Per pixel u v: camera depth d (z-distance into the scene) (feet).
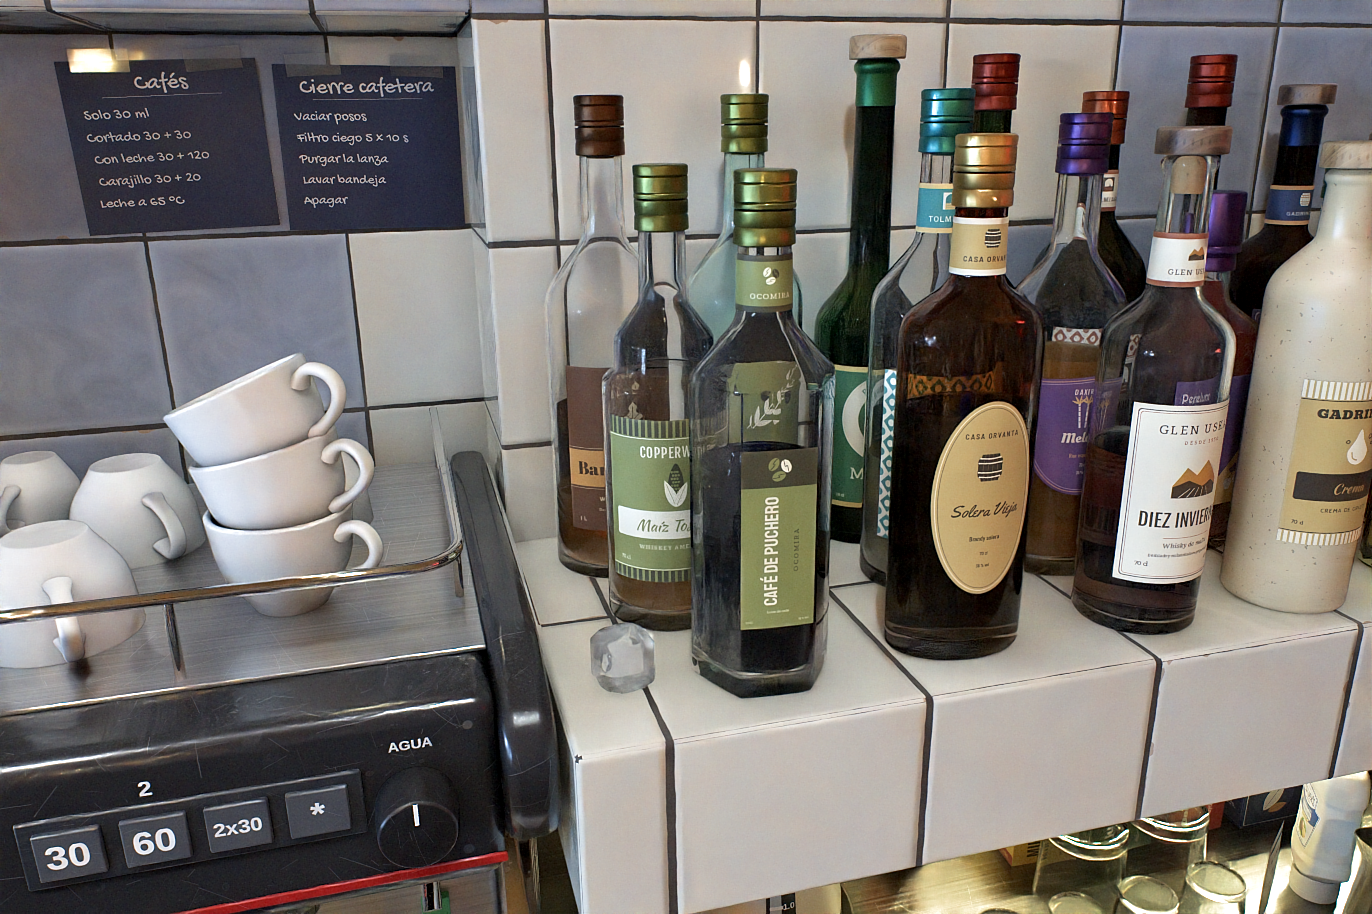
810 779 1.880
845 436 2.501
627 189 2.457
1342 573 2.168
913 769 1.938
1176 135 1.883
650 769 1.782
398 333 2.894
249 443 1.884
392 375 2.923
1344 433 2.059
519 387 2.528
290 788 1.717
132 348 2.724
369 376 2.907
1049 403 2.284
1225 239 2.297
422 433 2.995
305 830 1.736
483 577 2.148
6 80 2.478
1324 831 3.116
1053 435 2.305
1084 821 2.097
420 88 2.721
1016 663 2.015
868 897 3.279
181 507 2.338
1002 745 1.979
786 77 2.479
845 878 1.972
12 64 2.472
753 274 1.737
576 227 2.451
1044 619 2.188
